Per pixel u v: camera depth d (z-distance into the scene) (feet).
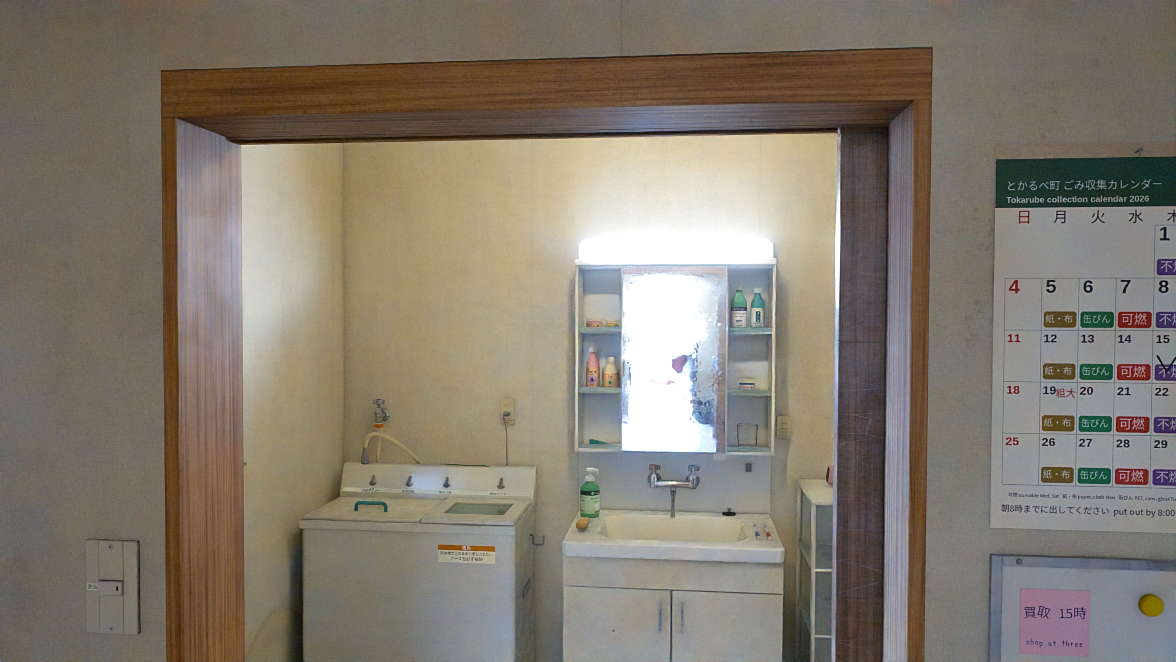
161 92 3.579
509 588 9.656
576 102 3.384
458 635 9.735
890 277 3.590
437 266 11.474
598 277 11.208
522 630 10.154
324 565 9.893
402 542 9.781
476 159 11.378
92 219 3.626
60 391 3.662
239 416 4.151
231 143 4.062
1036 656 3.222
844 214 3.721
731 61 3.313
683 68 3.334
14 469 3.696
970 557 3.259
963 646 3.270
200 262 3.761
